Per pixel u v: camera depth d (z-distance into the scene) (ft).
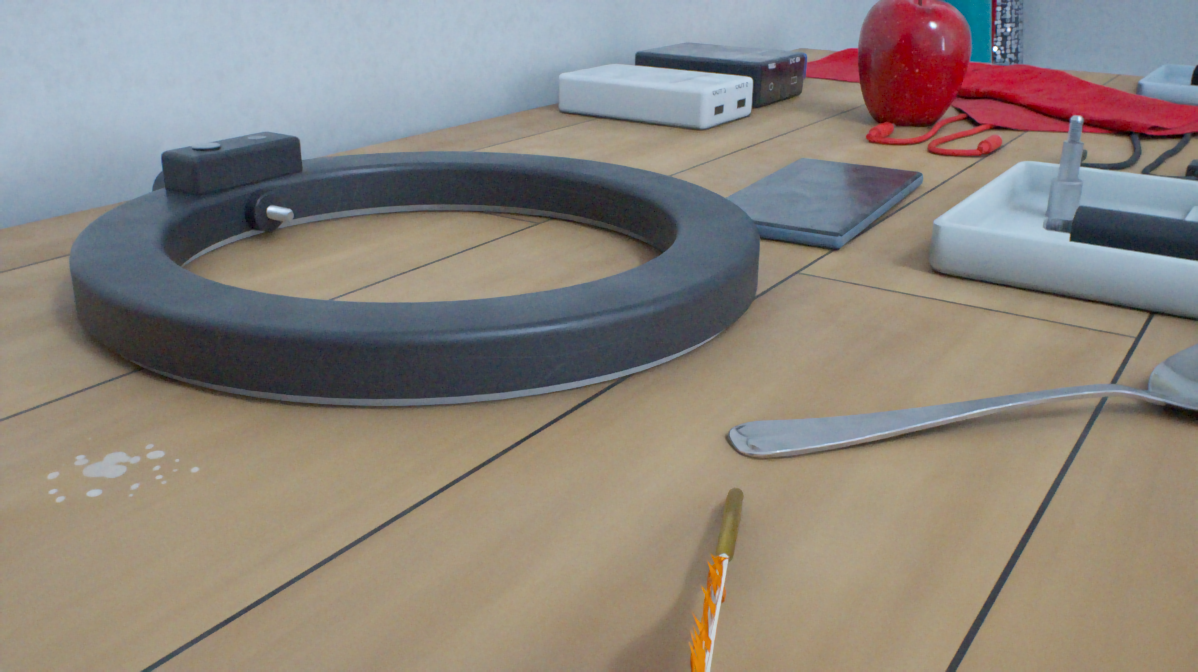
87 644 0.741
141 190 1.953
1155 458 1.017
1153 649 0.753
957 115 2.638
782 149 2.298
